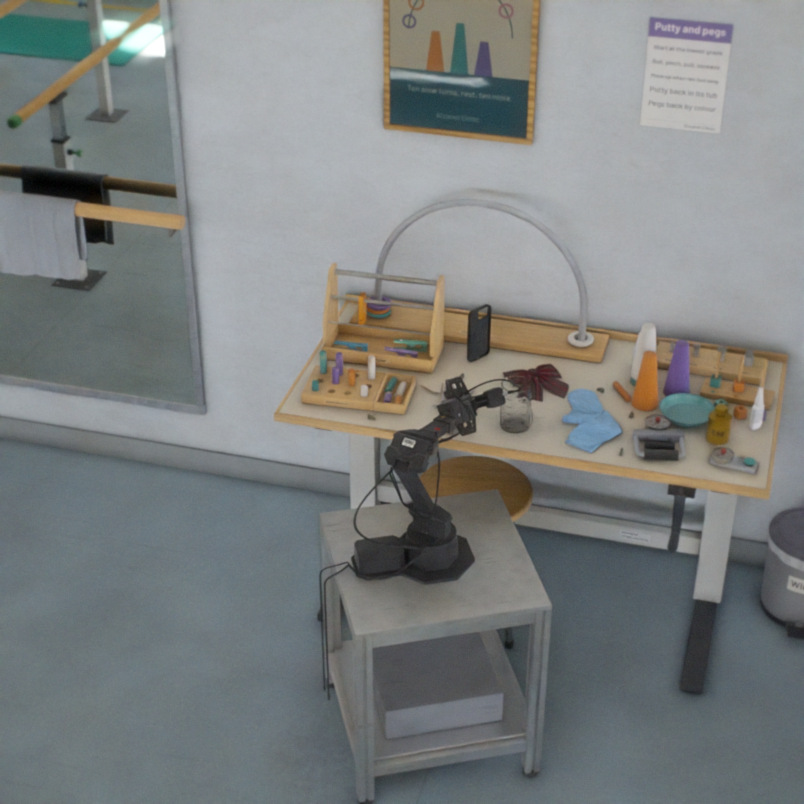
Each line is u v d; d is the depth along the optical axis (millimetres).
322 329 4645
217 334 4766
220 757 3996
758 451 3868
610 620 4453
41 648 4350
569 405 4048
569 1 3882
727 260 4152
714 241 4132
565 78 3997
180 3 4184
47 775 3943
